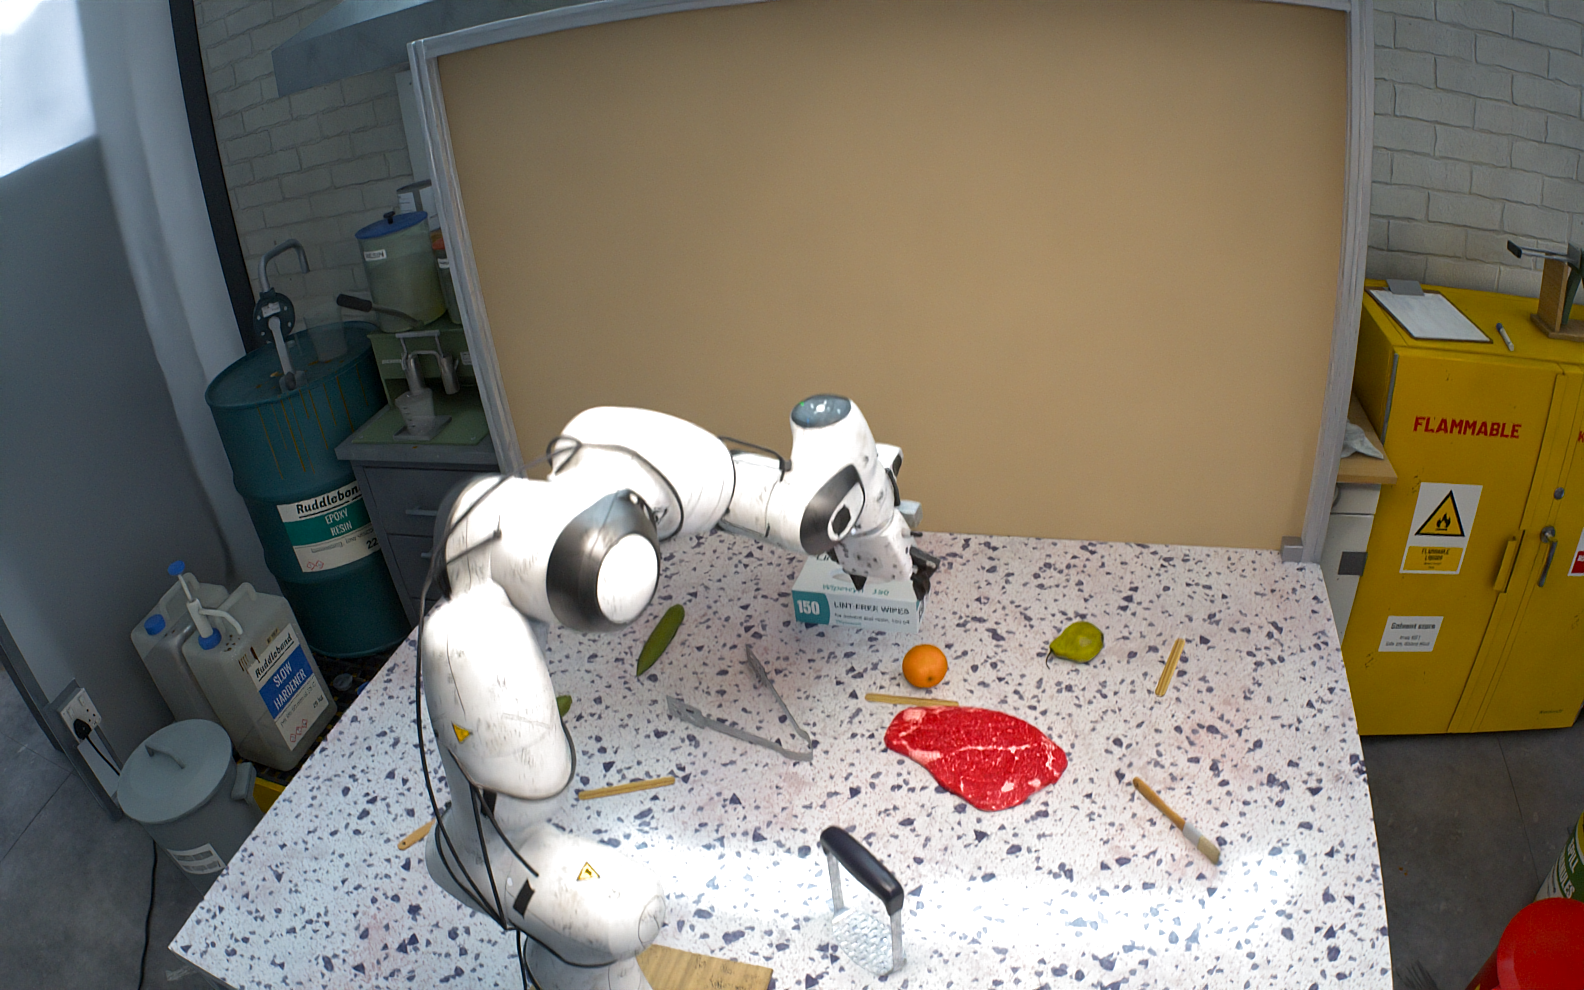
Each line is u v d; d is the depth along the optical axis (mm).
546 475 2097
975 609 1688
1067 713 1440
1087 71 1381
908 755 1394
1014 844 1237
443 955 1136
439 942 1156
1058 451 1745
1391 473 1649
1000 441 1767
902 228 1607
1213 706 1401
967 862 1222
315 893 1225
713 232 1700
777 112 1553
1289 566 1671
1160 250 1500
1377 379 1796
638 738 1494
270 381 2476
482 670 708
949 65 1437
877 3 1411
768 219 1661
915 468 1845
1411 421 1724
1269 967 985
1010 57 1404
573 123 1652
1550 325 1684
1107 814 1256
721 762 1434
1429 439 1730
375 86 2398
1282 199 1390
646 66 1562
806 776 1393
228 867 1260
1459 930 1629
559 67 1599
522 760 740
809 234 1657
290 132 2534
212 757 1930
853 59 1472
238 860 1275
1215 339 1550
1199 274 1501
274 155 2590
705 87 1559
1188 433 1653
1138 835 1214
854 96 1506
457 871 809
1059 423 1716
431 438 2228
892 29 1429
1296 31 1237
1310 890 1070
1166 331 1570
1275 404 1575
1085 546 1810
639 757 1457
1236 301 1504
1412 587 1913
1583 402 1563
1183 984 996
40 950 1818
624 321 1844
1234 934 1042
